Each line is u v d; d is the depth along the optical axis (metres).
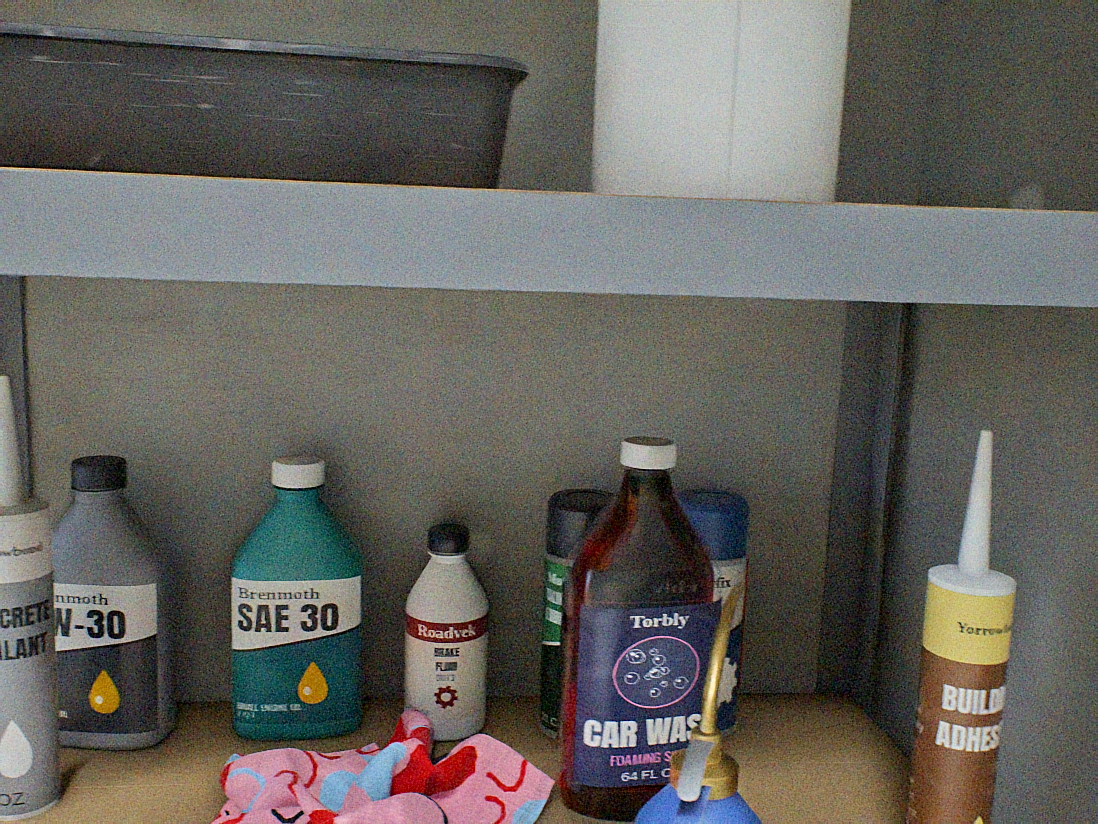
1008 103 0.800
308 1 0.863
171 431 0.908
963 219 0.518
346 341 0.912
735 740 0.904
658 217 0.502
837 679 1.010
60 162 0.515
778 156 0.532
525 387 0.935
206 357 0.901
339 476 0.930
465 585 0.875
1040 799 0.745
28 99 0.506
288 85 0.521
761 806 0.802
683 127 0.531
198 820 0.757
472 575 0.887
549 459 0.948
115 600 0.828
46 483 0.904
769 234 0.509
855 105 0.926
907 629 0.948
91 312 0.885
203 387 0.905
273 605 0.853
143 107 0.514
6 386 0.723
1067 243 0.526
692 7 0.522
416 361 0.921
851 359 0.958
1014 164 0.790
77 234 0.475
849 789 0.832
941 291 0.523
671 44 0.528
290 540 0.851
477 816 0.771
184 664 0.943
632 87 0.545
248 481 0.922
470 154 0.544
